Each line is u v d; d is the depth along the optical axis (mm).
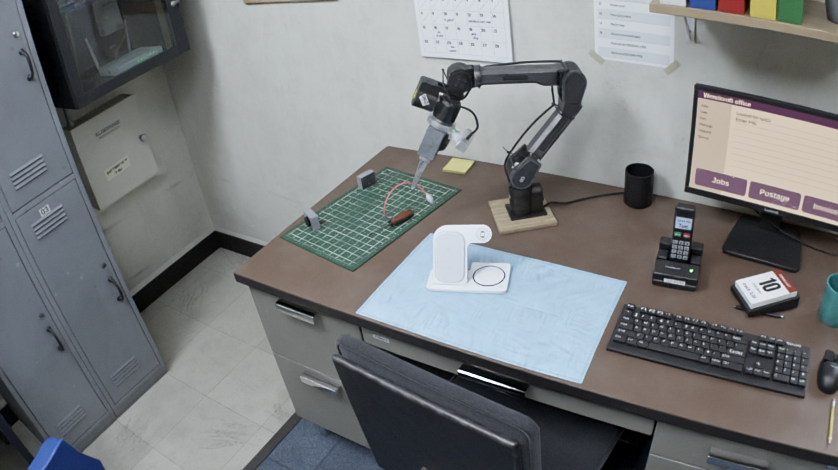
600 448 1379
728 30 1345
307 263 1650
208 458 2043
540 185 1651
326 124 2268
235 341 2545
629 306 1321
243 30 2224
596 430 1419
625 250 1520
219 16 2250
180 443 2108
